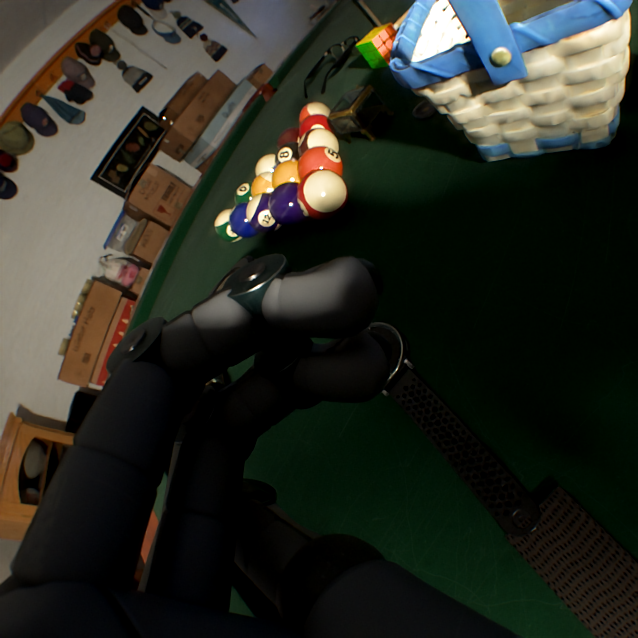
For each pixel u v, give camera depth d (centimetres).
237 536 5.2
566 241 14.6
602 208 13.4
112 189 165.1
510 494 12.2
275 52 236.4
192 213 81.8
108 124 153.9
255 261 6.1
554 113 12.4
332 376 5.3
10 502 86.8
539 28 8.0
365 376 5.2
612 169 13.4
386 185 27.9
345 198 28.7
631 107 12.9
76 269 157.4
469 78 12.5
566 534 9.3
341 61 49.3
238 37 205.9
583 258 13.6
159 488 28.4
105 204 164.9
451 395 16.5
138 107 165.5
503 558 10.9
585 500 9.7
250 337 5.4
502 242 17.6
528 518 10.8
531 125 14.3
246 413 5.8
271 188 38.4
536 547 9.9
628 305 11.2
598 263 12.9
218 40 194.0
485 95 13.4
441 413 16.1
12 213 121.7
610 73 8.5
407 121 30.0
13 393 131.0
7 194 115.7
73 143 140.4
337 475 19.4
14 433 110.9
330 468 20.0
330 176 27.3
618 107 11.2
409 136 28.6
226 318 5.1
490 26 8.7
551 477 11.2
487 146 18.0
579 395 11.7
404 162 27.5
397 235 24.4
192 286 57.1
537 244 15.9
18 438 111.2
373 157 31.5
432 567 12.8
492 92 12.9
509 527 11.1
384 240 25.2
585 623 6.9
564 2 12.7
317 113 39.0
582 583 7.9
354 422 20.3
